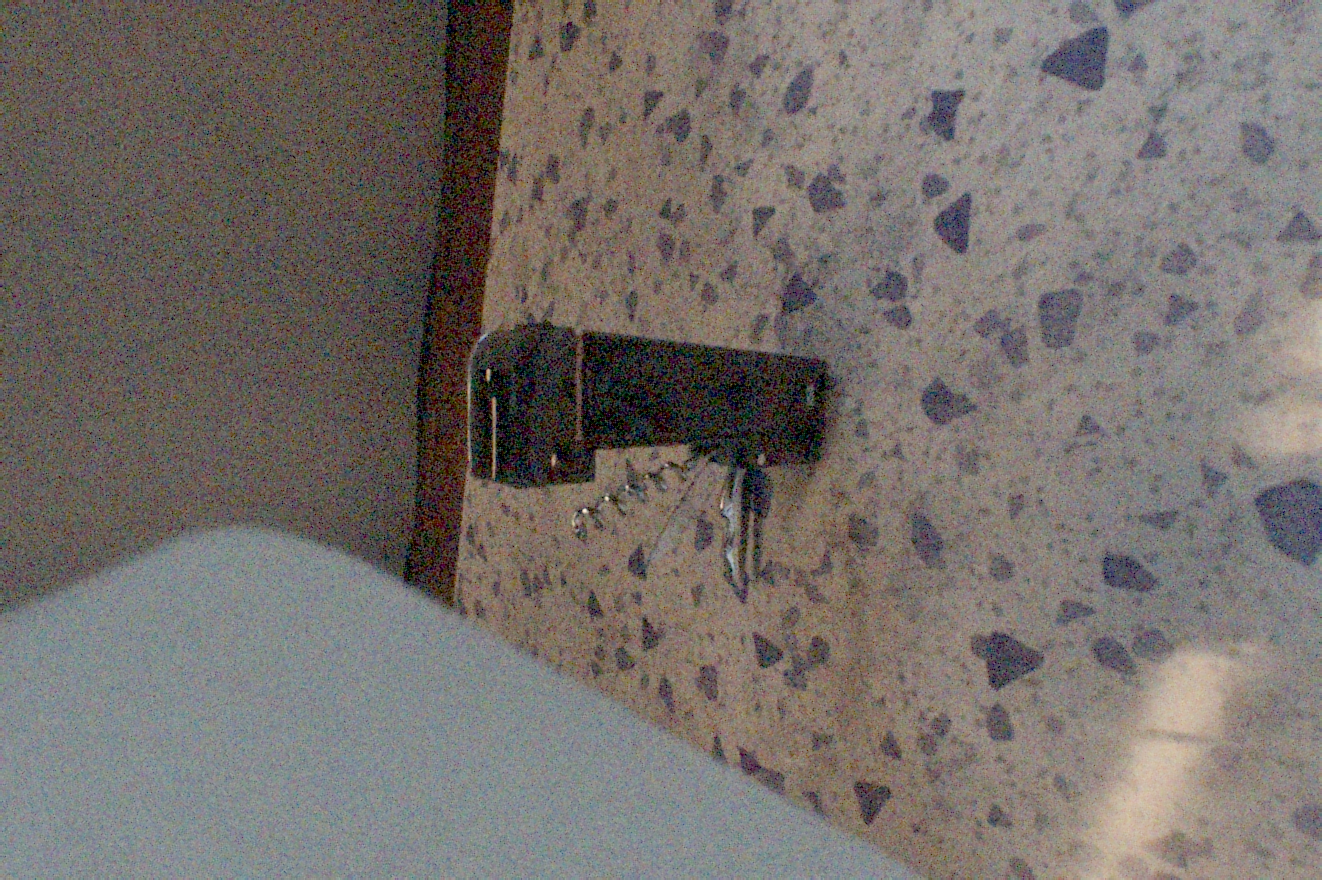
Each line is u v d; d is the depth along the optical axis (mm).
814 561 234
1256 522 144
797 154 232
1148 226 157
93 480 417
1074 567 172
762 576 252
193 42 380
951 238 192
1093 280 166
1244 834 148
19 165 353
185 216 398
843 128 218
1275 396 141
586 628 345
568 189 342
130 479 427
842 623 226
